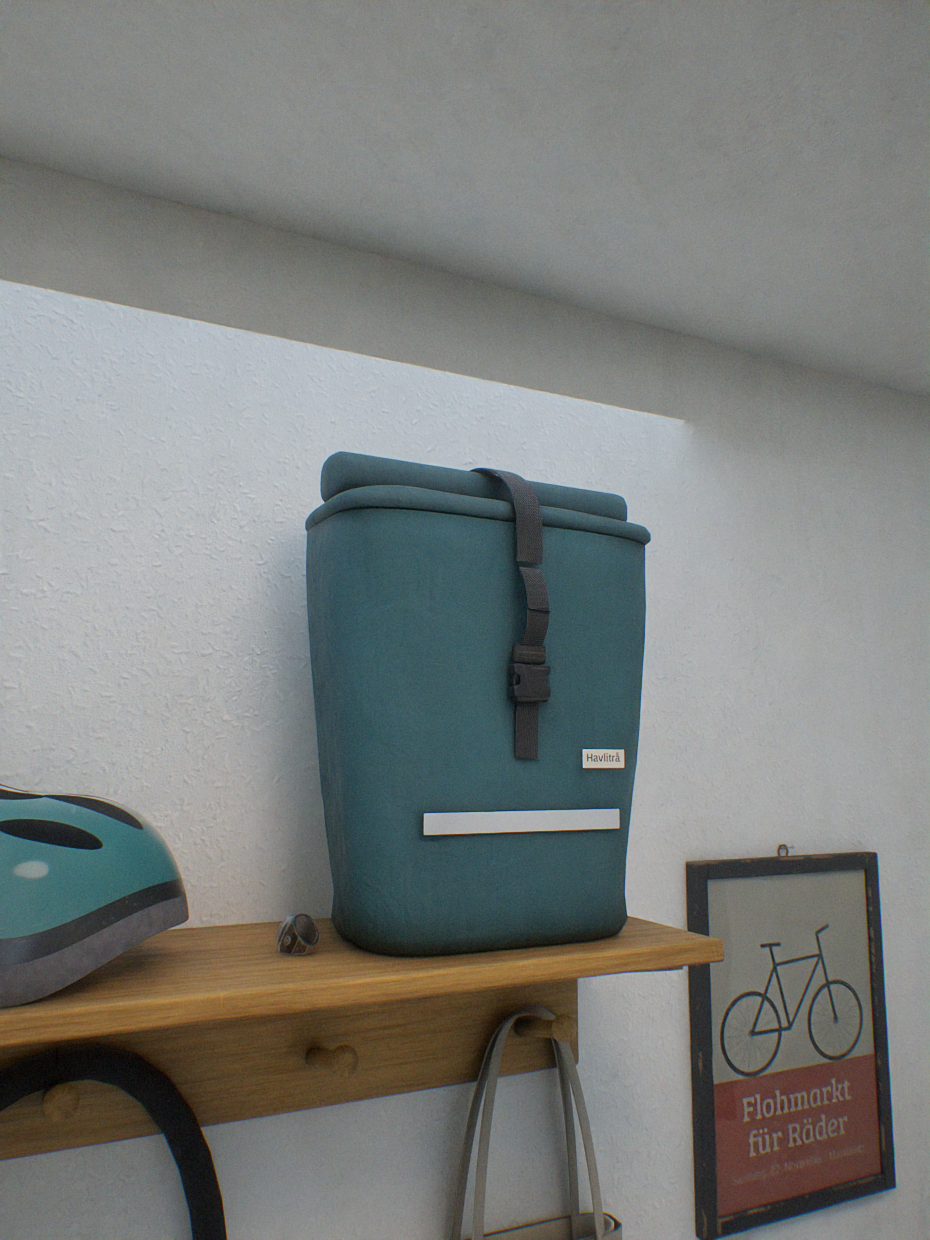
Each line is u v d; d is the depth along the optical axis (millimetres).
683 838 1063
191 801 827
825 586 1217
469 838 714
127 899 615
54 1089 663
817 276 1020
